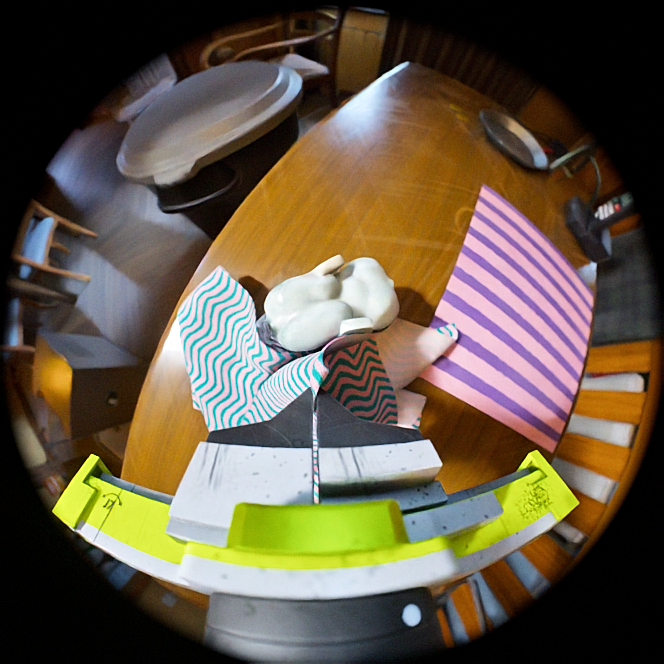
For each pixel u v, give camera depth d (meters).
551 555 0.207
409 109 0.253
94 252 0.994
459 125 0.255
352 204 0.235
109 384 0.662
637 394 0.202
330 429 0.078
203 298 0.193
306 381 0.135
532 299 0.234
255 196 0.234
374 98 0.253
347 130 0.244
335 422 0.084
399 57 0.592
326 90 1.067
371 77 0.867
